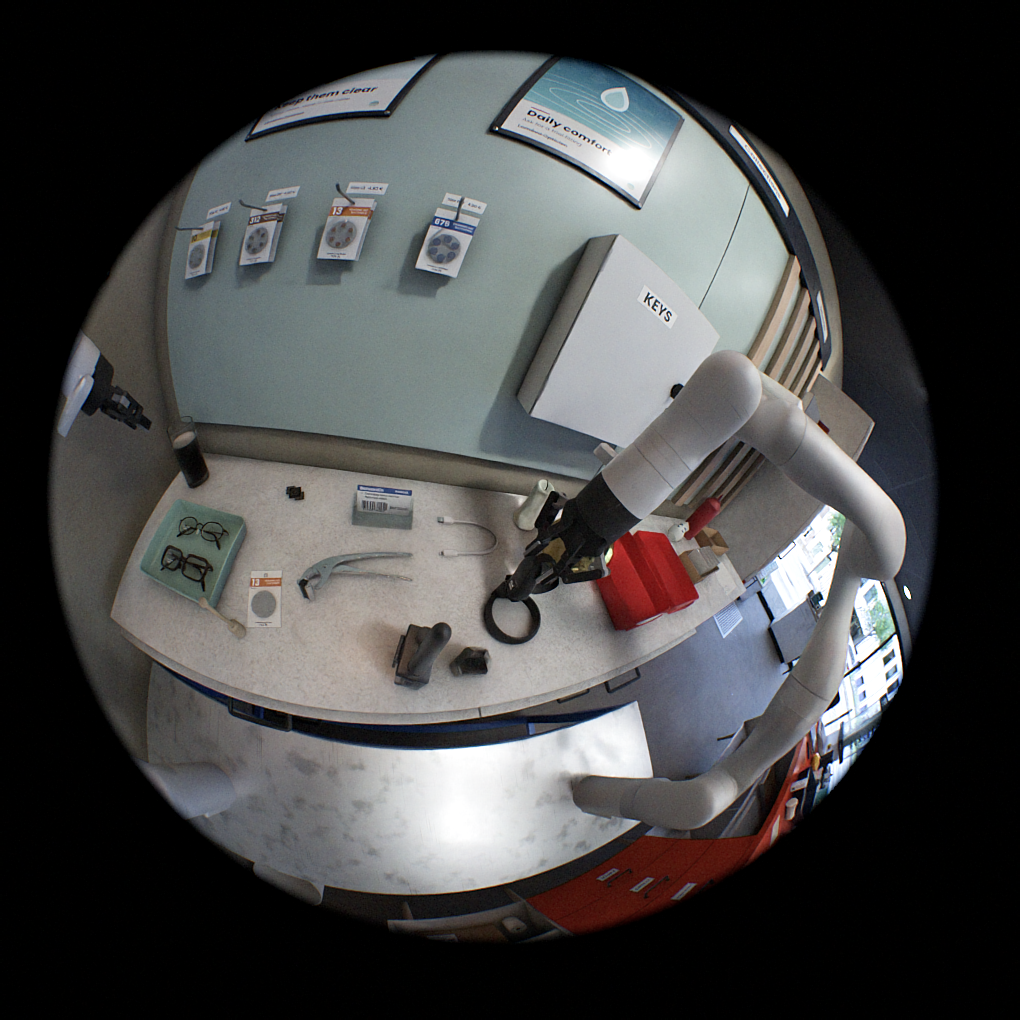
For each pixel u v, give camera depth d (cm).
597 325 28.9
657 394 38.5
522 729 88.2
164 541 18.4
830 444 8.9
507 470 59.4
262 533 32.0
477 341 35.5
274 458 43.0
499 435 49.5
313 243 17.4
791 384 46.2
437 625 11.1
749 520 88.0
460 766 28.5
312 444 43.7
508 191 17.8
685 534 85.8
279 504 37.3
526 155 12.6
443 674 29.8
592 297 25.8
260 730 18.1
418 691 26.8
